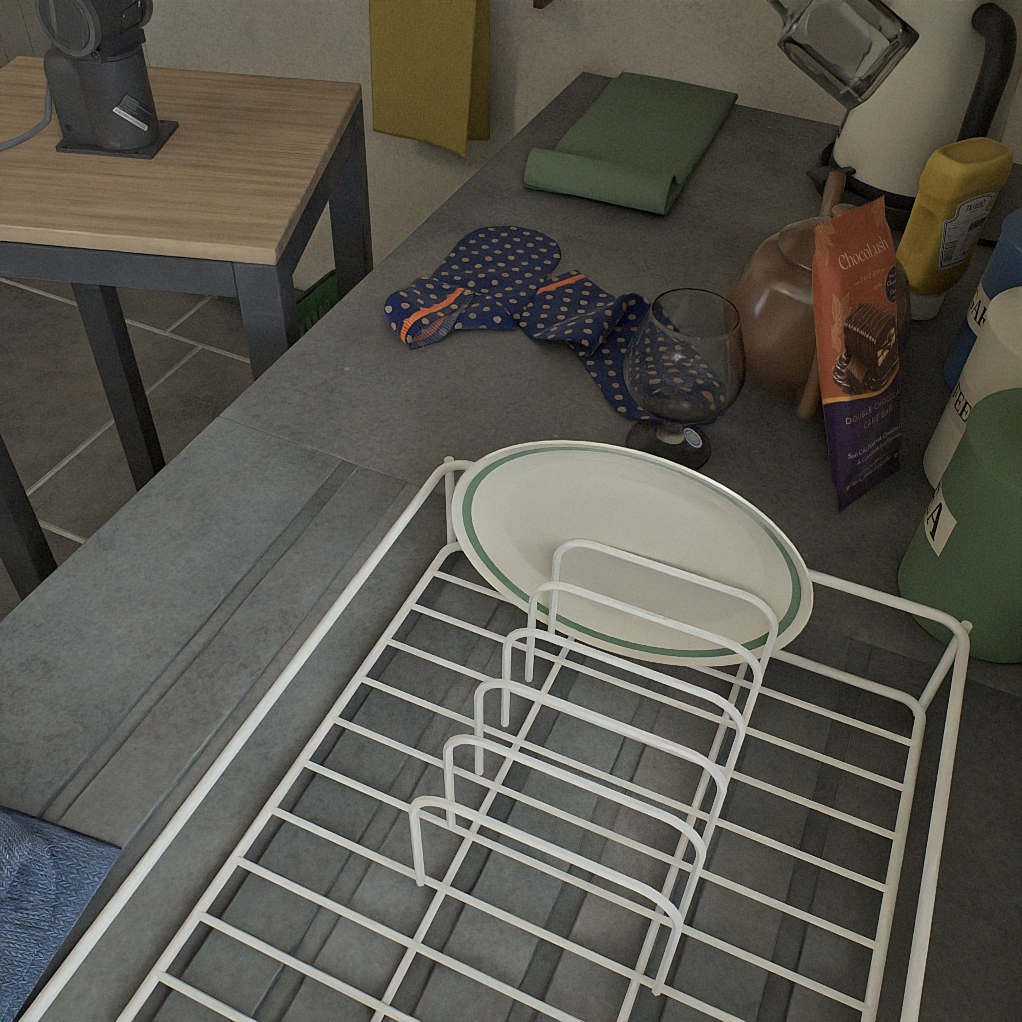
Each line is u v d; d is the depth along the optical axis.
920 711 0.551
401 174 1.983
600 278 0.887
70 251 0.852
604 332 0.799
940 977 0.464
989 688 0.583
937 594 0.591
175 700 0.556
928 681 0.585
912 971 0.380
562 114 1.134
